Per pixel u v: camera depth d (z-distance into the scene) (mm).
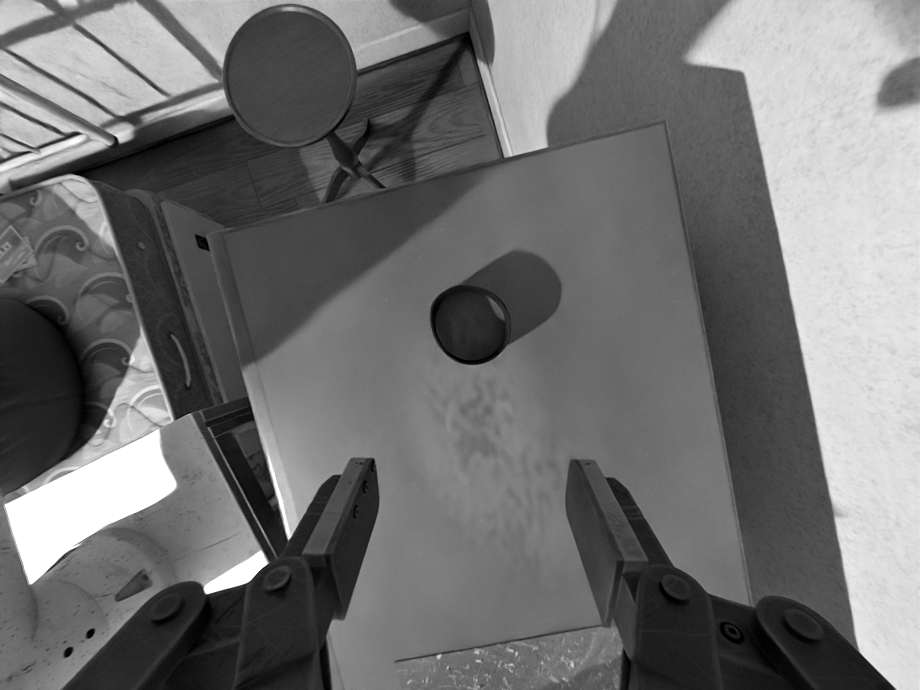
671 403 306
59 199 879
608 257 299
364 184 1354
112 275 891
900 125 237
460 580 326
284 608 65
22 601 320
